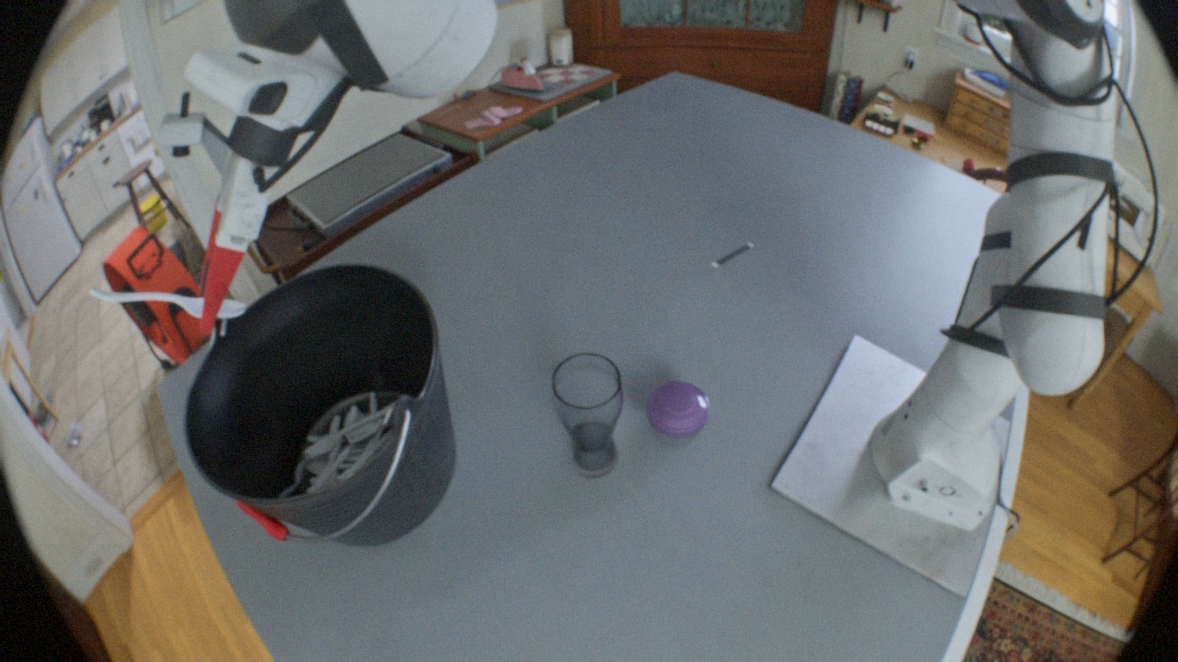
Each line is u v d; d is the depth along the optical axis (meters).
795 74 2.098
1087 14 0.120
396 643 0.452
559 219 1.008
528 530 0.562
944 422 0.469
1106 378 1.587
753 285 0.855
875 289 0.842
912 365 0.713
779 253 0.917
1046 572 1.053
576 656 0.453
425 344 0.584
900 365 0.702
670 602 0.495
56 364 1.817
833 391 0.676
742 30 1.934
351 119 1.463
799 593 0.487
